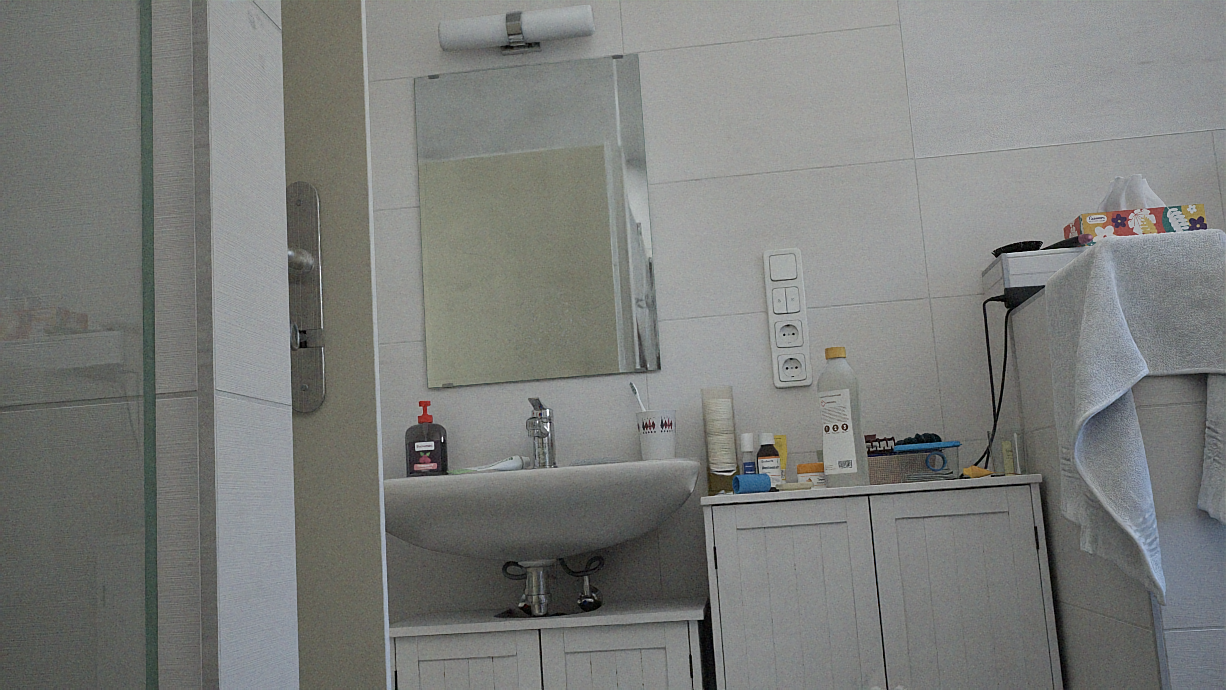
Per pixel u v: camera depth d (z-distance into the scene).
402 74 2.580
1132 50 2.413
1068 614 1.950
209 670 0.718
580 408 2.433
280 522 0.830
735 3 2.514
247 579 0.768
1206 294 1.553
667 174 2.480
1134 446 1.529
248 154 0.826
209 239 0.756
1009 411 2.232
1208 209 2.342
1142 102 2.396
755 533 2.066
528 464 2.377
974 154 2.411
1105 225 2.204
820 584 2.041
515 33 2.472
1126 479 1.518
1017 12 2.451
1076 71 2.420
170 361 0.748
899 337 2.378
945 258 2.389
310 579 1.105
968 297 2.373
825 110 2.460
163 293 0.755
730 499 2.067
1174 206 2.197
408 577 2.426
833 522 2.053
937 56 2.458
